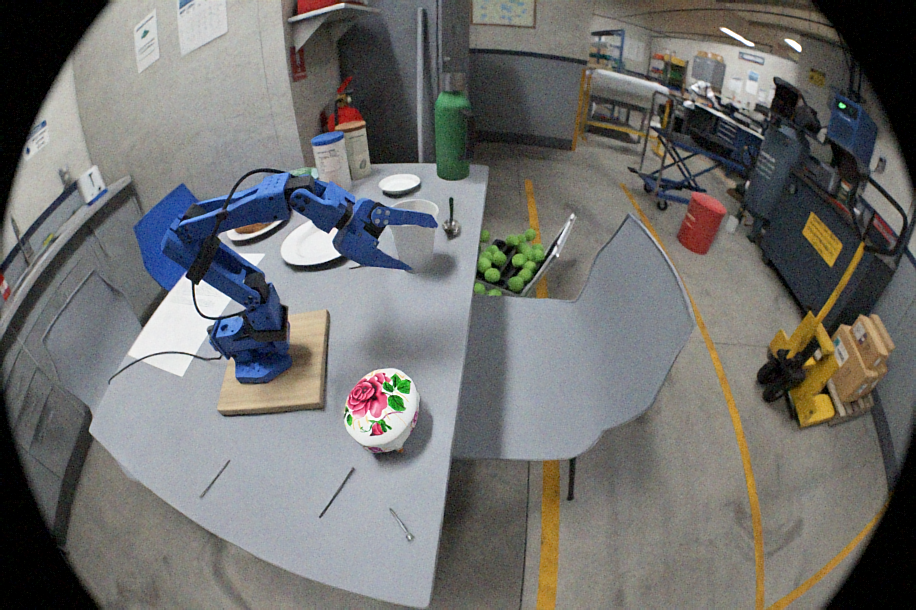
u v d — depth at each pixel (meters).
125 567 0.458
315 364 0.421
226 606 0.552
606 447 1.056
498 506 0.928
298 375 0.407
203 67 0.702
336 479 0.327
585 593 0.694
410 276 0.575
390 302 0.530
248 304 0.325
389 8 0.893
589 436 0.612
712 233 1.811
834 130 0.900
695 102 3.959
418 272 0.579
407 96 1.188
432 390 0.417
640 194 2.589
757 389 1.155
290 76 0.799
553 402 0.707
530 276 1.538
